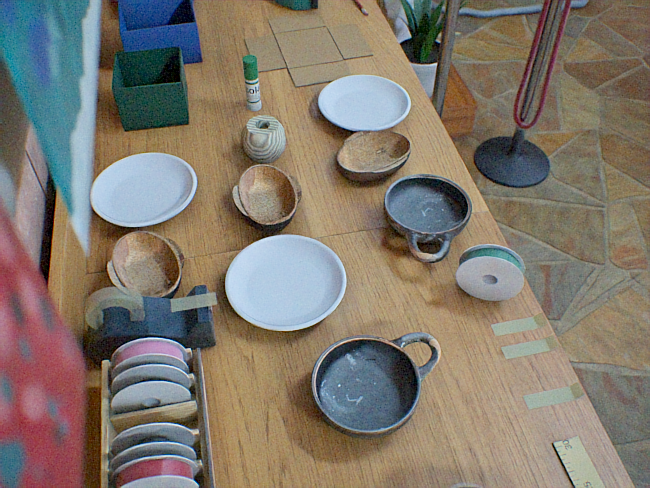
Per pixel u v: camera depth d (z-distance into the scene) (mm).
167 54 1122
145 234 900
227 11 1368
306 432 735
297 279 873
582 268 2058
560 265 2067
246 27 1324
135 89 1037
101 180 986
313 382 728
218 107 1142
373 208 974
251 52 1255
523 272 831
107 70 1222
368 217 961
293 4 1357
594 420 743
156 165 1021
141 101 1056
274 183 997
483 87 2719
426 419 745
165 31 1172
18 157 294
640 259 2083
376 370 771
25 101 207
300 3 1354
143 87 1037
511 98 2666
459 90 2448
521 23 3071
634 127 2542
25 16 222
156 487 624
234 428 738
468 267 822
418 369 738
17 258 174
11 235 172
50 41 253
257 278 874
